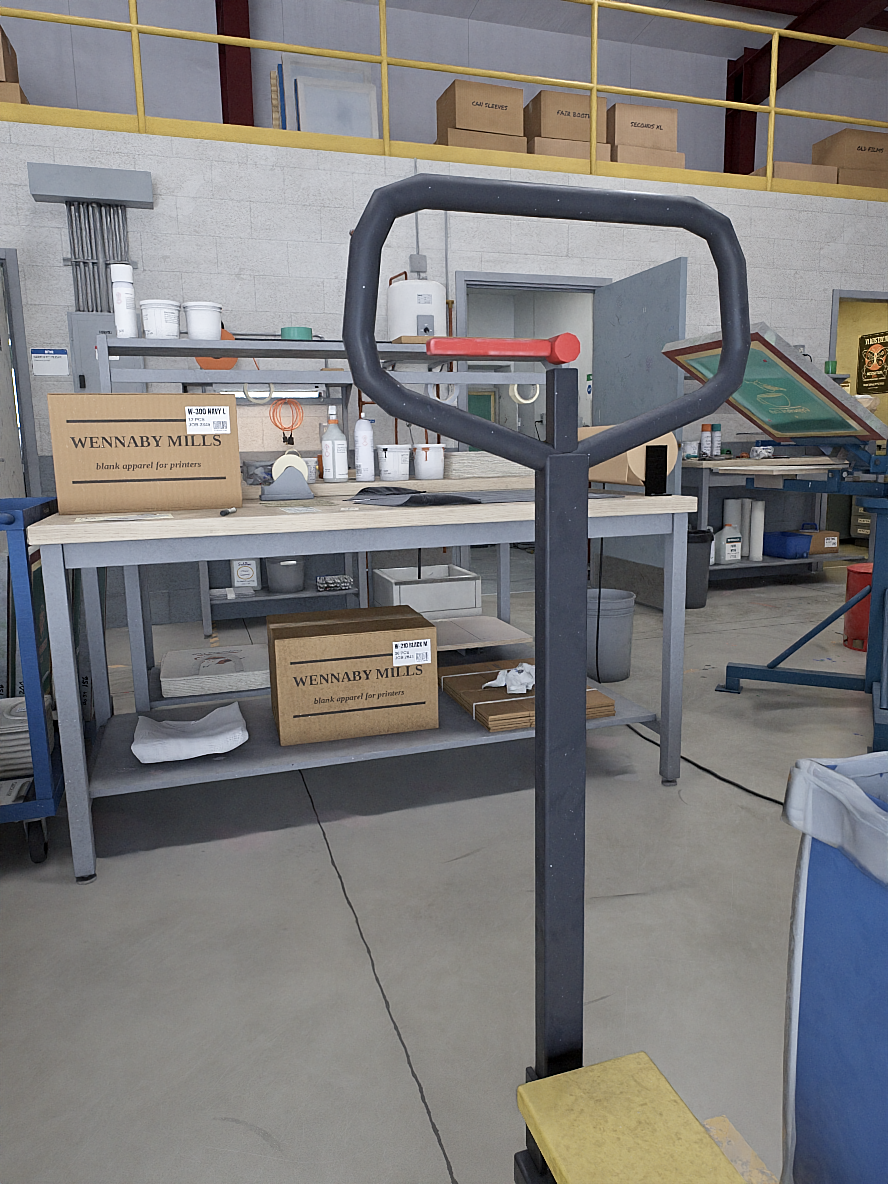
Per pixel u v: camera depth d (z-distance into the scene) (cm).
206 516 191.1
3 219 427.8
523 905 179.0
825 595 531.9
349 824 219.5
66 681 183.2
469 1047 136.9
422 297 460.7
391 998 149.5
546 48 823.4
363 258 64.0
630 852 201.3
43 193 418.5
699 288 560.8
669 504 222.6
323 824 219.9
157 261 453.6
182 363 465.8
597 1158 68.1
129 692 346.3
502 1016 144.2
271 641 233.2
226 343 253.6
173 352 261.5
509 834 212.0
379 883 189.3
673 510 223.3
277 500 248.7
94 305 442.2
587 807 226.9
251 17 736.3
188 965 160.4
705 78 881.9
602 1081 76.4
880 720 260.4
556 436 71.8
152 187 447.1
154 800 237.4
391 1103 125.5
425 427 68.5
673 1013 144.0
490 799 233.4
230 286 467.3
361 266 64.1
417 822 219.9
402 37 779.0
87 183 423.9
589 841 207.3
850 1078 94.2
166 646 428.1
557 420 71.5
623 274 541.7
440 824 218.4
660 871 192.0
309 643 221.1
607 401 531.9
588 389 711.8
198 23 724.0
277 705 225.2
